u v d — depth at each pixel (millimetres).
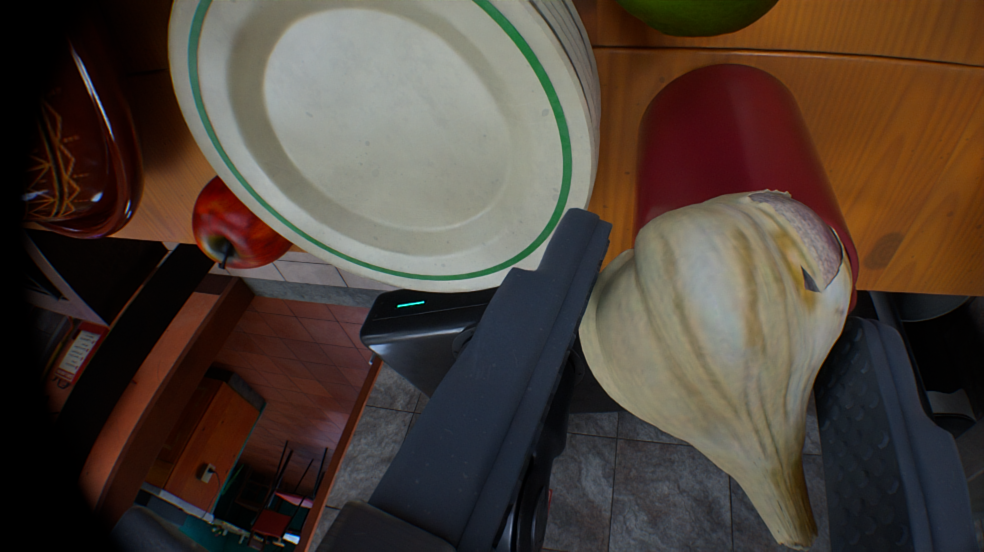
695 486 1386
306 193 245
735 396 82
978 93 193
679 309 80
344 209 254
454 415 57
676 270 81
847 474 78
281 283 2121
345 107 207
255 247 271
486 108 197
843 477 79
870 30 185
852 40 190
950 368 1169
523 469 58
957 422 1056
